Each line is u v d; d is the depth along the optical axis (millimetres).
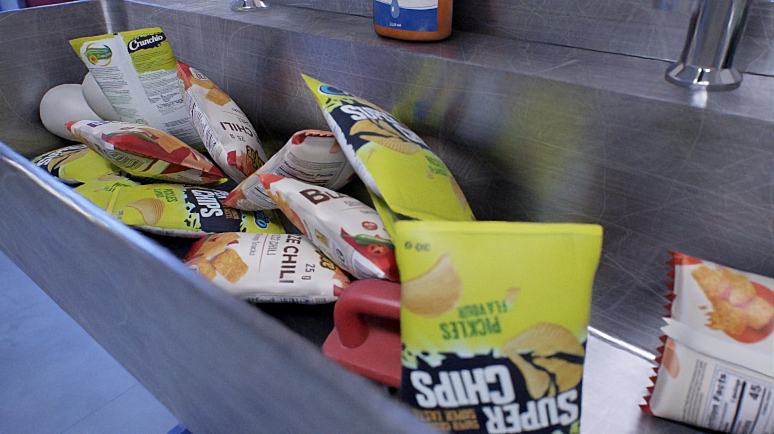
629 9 417
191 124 608
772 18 363
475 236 279
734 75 352
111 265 228
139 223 474
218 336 182
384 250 372
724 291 311
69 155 639
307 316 448
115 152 483
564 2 446
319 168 447
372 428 138
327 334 429
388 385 367
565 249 276
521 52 447
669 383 339
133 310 274
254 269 421
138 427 1142
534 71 399
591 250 278
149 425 1146
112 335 357
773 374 296
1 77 675
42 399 1211
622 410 361
